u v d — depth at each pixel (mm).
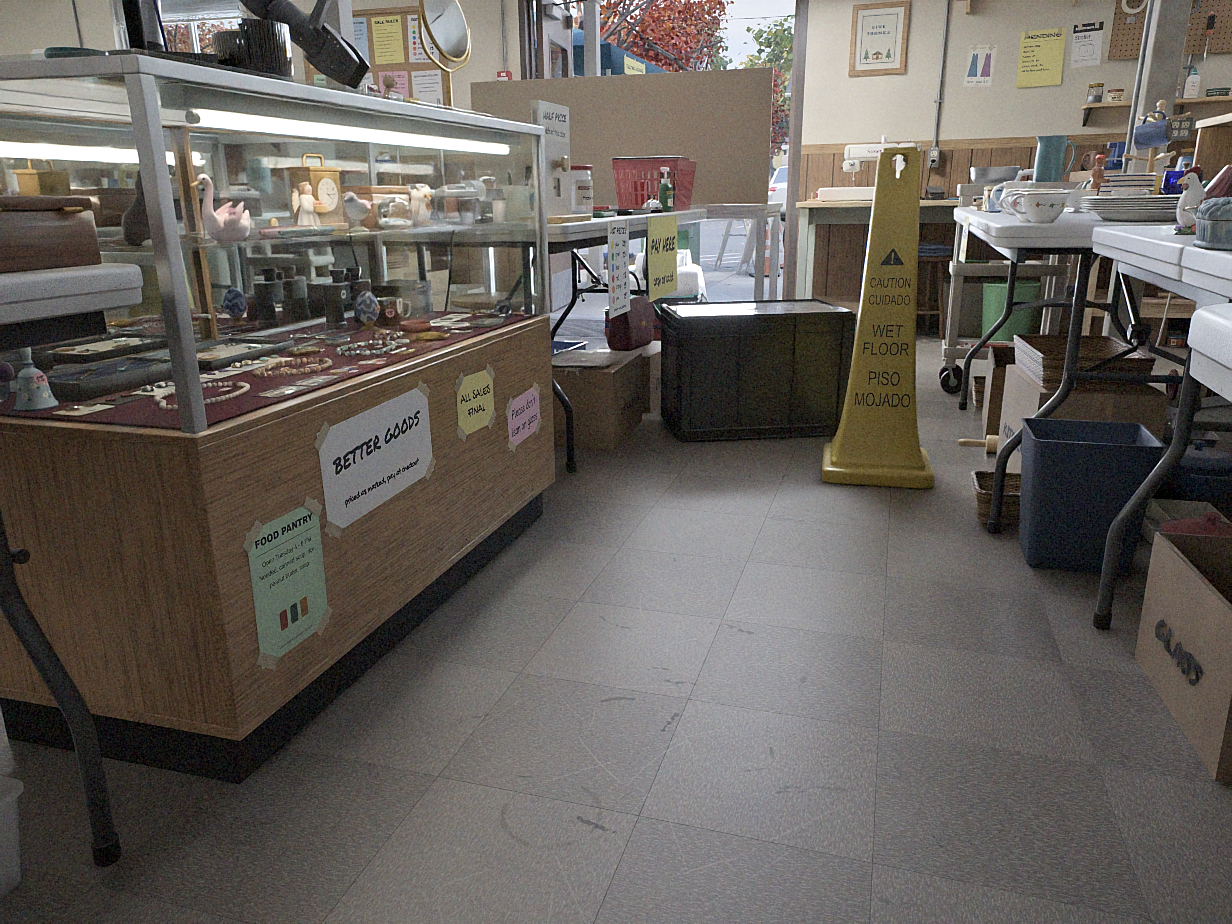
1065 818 1219
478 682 1567
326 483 1398
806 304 3233
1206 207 1031
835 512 2372
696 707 1483
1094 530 1945
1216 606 1317
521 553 2126
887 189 2441
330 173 1607
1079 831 1195
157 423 1187
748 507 2417
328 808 1254
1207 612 1346
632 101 4287
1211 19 4635
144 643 1258
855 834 1190
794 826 1206
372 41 6028
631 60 8307
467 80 5919
